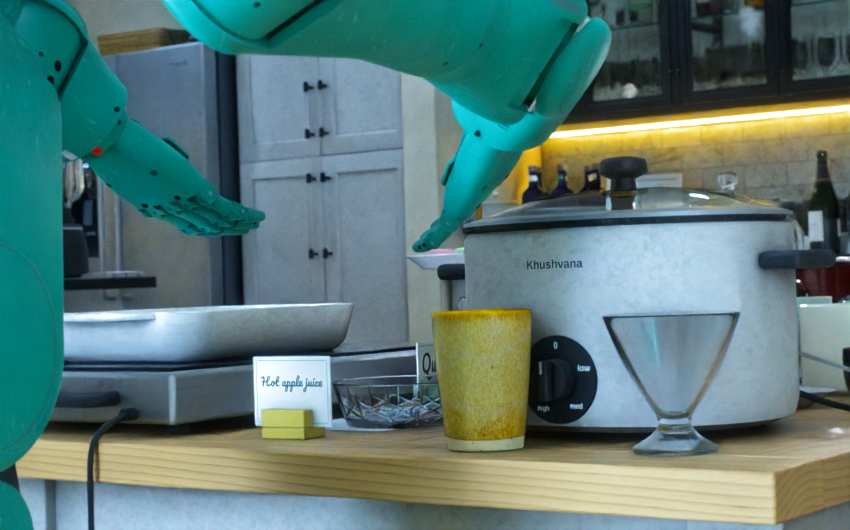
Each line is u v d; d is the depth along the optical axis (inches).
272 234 239.91
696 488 45.63
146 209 55.41
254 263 241.61
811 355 64.58
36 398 41.28
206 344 63.83
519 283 54.63
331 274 233.17
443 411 52.66
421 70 38.73
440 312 52.28
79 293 254.83
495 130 47.35
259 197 241.32
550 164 239.87
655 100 215.54
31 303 41.24
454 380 51.95
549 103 45.09
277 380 59.38
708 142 225.14
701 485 45.54
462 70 39.96
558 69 44.48
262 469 54.93
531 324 52.80
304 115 236.22
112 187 54.49
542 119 46.23
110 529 65.07
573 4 42.18
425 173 221.13
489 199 229.79
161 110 244.28
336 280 232.65
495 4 39.46
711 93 210.88
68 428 66.37
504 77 41.49
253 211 55.85
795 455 48.08
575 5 42.25
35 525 66.81
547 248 53.87
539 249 54.06
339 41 35.00
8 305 40.45
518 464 49.04
